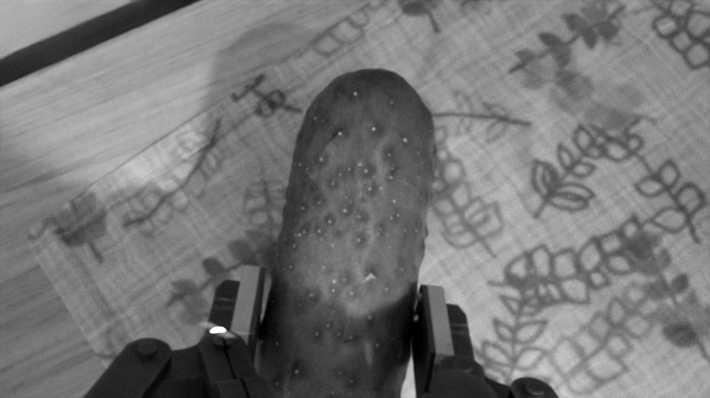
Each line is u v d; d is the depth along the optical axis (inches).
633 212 12.70
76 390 12.51
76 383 12.53
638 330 12.28
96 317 12.73
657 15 13.52
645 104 13.15
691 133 12.99
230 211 13.05
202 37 13.87
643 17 13.52
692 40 13.38
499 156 13.05
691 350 12.14
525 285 12.50
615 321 12.32
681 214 12.64
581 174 12.90
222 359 9.29
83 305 12.79
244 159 13.26
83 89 13.74
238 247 12.90
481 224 12.76
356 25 13.73
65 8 14.38
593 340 12.27
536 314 12.37
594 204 12.77
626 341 12.25
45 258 13.01
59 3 14.21
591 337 12.27
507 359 12.24
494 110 13.22
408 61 13.54
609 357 12.20
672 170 12.85
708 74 13.22
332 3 13.91
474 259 12.65
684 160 12.88
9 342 12.74
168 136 13.42
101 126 13.56
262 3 13.98
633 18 13.53
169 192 13.18
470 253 12.68
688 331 12.21
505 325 12.37
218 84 13.65
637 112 13.12
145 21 15.63
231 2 14.01
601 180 12.87
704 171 12.80
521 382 9.62
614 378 12.10
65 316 12.80
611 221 12.68
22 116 13.67
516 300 12.45
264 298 12.68
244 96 13.53
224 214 13.04
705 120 13.04
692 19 13.47
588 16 13.56
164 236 13.00
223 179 13.19
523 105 13.23
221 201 13.10
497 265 12.61
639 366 12.14
